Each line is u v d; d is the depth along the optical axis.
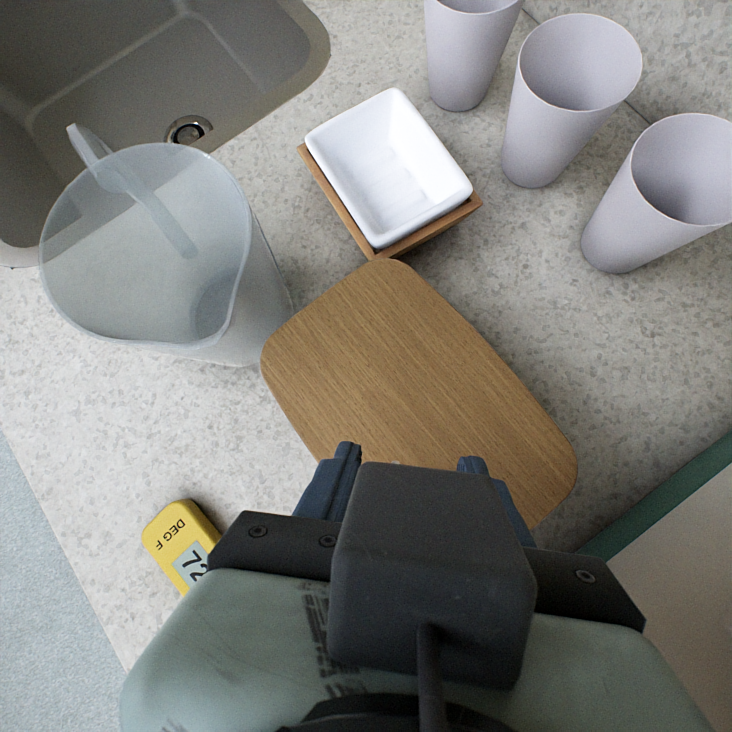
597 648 0.069
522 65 0.262
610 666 0.066
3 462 1.246
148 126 0.580
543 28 0.250
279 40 0.428
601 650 0.069
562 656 0.067
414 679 0.061
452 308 0.244
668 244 0.242
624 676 0.064
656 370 0.290
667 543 0.200
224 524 0.290
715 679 0.127
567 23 0.252
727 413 0.281
